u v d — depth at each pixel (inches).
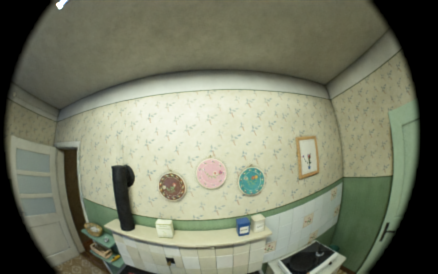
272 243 27.82
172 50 29.76
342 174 33.57
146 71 36.57
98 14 9.07
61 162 34.11
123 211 24.25
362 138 23.23
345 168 32.46
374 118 15.80
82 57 18.02
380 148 12.61
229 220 30.34
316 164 34.18
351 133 29.92
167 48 28.59
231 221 30.27
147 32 21.22
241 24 22.04
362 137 23.23
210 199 31.68
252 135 35.96
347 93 29.46
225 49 31.36
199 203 31.31
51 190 19.14
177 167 33.29
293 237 27.97
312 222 29.06
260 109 37.90
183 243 22.26
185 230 29.11
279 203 31.58
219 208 31.15
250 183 32.51
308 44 23.59
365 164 20.34
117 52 23.93
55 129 32.24
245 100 38.35
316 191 32.24
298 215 30.14
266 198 31.98
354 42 11.69
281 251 26.60
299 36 21.83
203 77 39.73
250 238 22.77
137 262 19.86
